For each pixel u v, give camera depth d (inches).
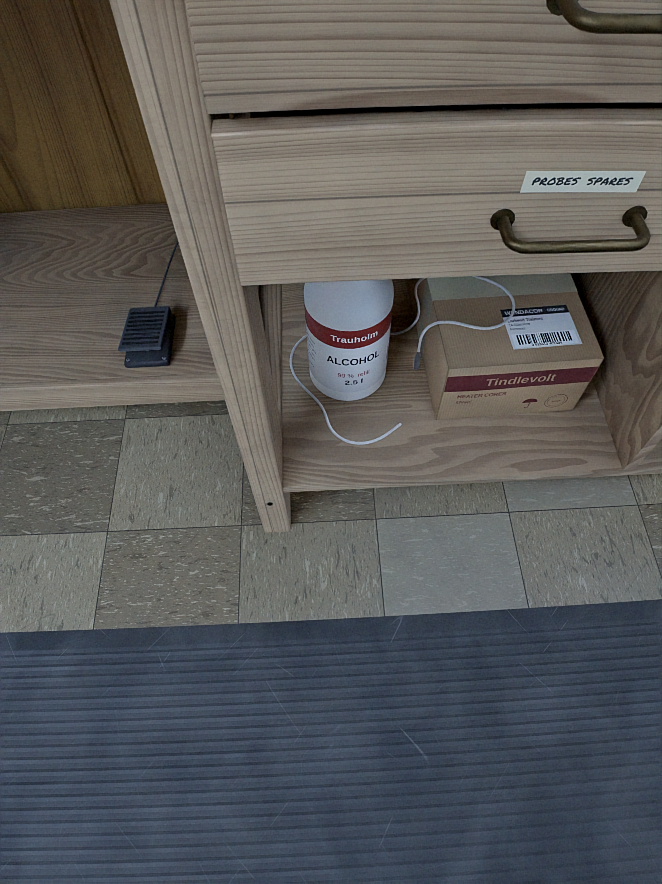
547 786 30.85
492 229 16.98
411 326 38.44
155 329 37.23
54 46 36.54
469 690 33.46
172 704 33.26
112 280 42.14
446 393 33.21
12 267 43.05
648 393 30.59
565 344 31.96
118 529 38.99
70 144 42.42
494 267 18.27
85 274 42.51
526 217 16.66
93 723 32.72
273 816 30.33
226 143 14.31
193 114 14.64
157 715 32.96
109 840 29.81
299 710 33.04
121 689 33.68
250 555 37.98
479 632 35.14
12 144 42.09
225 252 18.55
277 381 38.16
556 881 28.64
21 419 43.61
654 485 40.17
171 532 38.85
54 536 38.77
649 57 12.87
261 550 38.15
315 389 36.93
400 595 36.53
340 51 12.57
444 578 37.04
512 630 35.17
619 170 15.41
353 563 37.63
